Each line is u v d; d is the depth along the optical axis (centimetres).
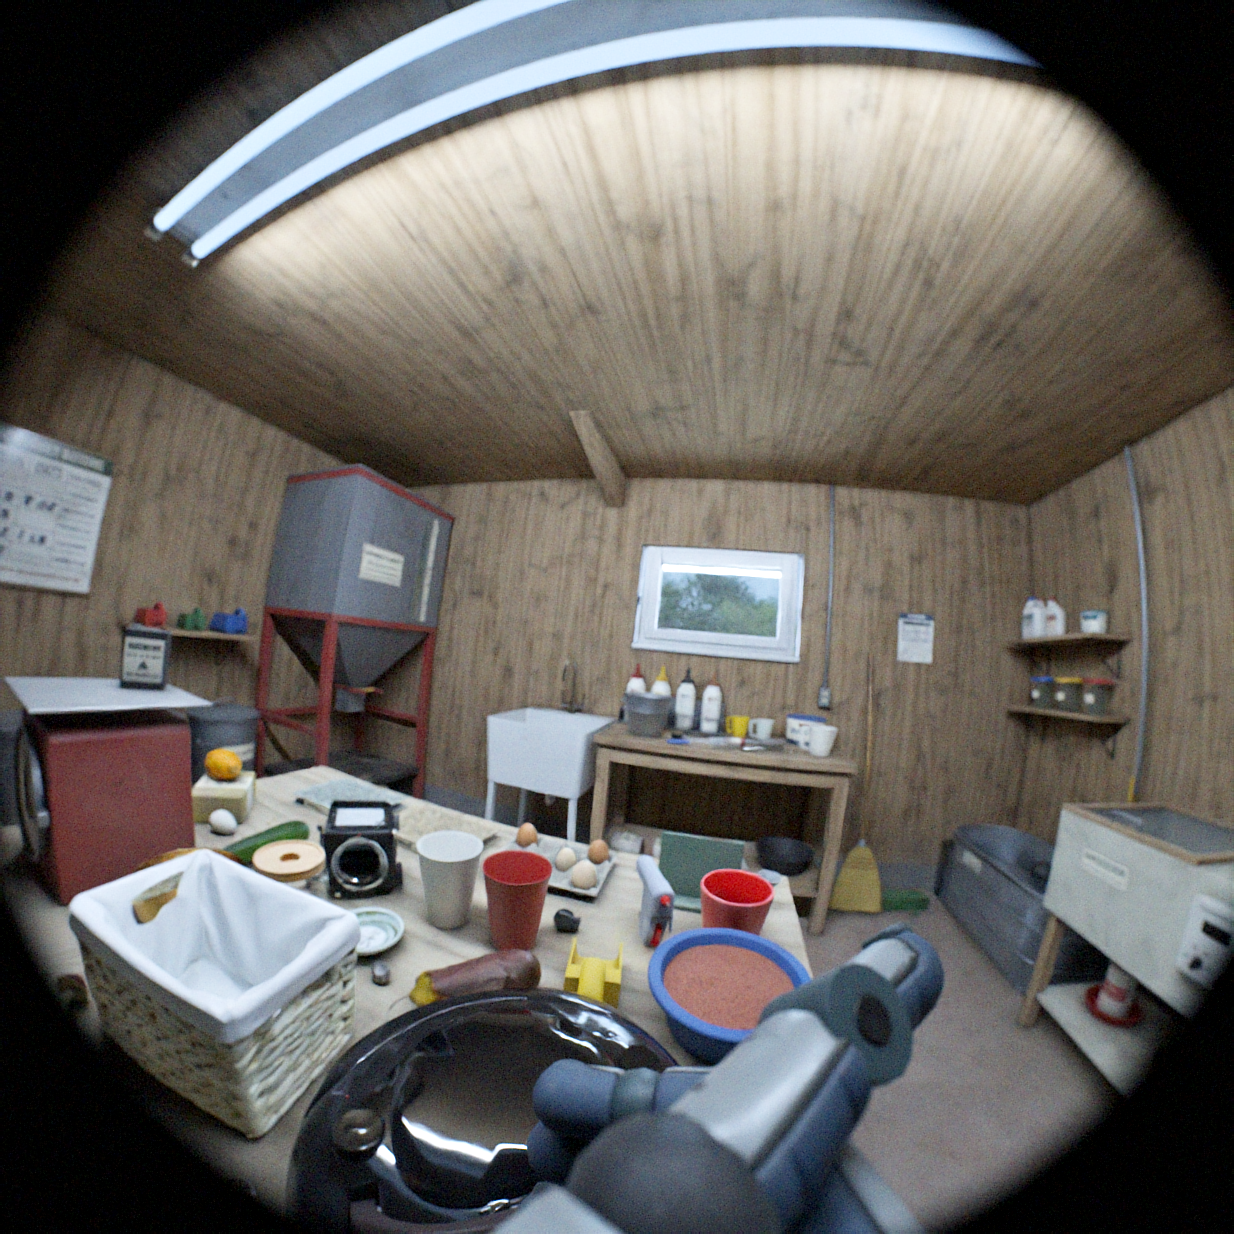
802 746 192.5
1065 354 98.1
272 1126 18.0
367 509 214.2
